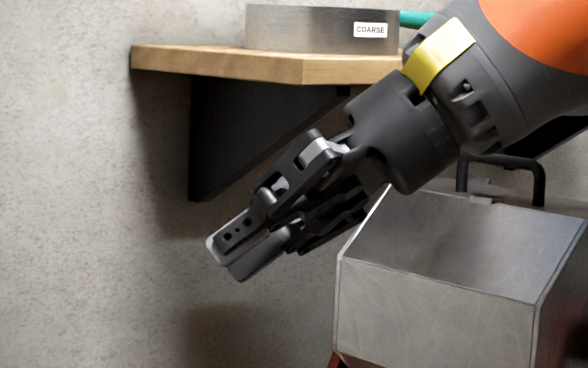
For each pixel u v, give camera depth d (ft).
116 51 3.413
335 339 3.248
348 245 3.228
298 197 2.409
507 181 4.819
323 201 2.470
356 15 3.218
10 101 3.192
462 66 2.416
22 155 3.243
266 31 3.273
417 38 2.538
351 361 3.251
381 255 3.132
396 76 2.509
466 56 2.416
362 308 3.164
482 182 3.396
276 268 3.978
